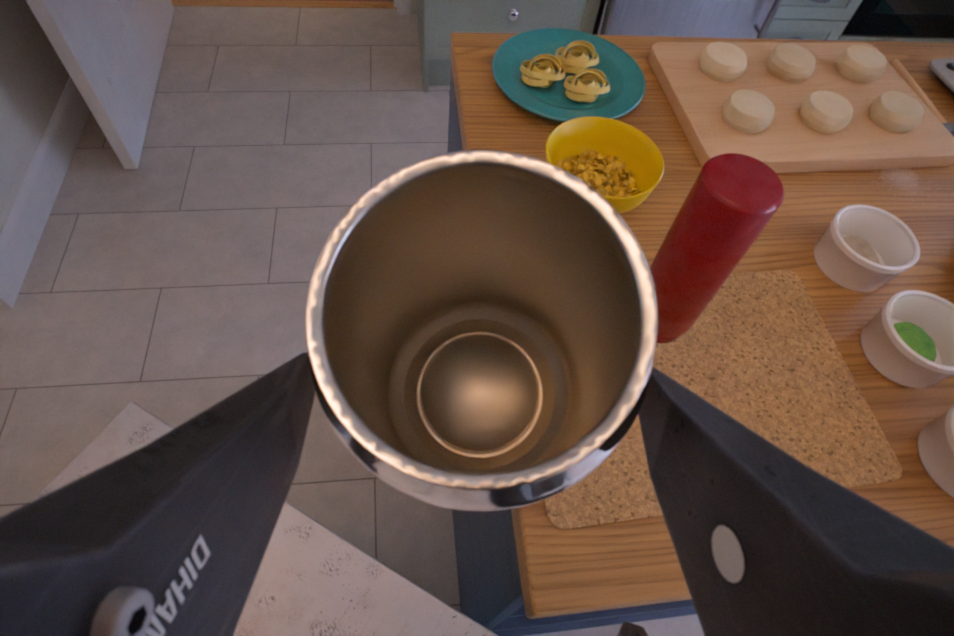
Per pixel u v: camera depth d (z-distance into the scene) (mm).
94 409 1398
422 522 1319
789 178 691
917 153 706
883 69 768
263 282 1641
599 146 666
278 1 2420
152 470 71
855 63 766
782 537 71
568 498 455
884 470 489
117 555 58
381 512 1324
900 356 519
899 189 697
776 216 653
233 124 1989
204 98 2051
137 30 1925
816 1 1966
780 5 1996
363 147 1976
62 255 1636
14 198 1580
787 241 633
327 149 1957
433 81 2179
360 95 2126
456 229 142
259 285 1635
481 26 1953
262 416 88
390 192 97
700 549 90
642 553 440
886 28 2111
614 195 635
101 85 1630
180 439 78
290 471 101
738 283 589
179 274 1633
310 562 441
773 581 73
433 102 2137
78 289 1579
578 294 153
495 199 126
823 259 606
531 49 767
